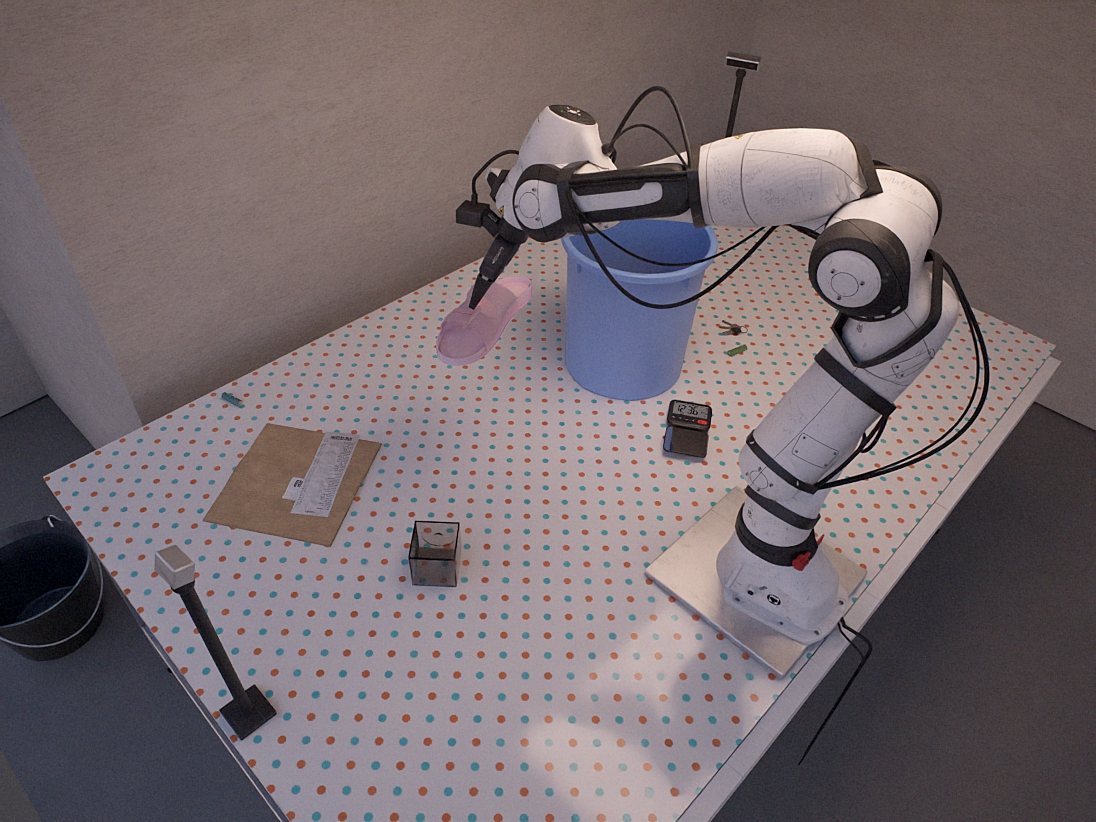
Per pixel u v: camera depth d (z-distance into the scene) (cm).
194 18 138.0
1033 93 233.4
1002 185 252.5
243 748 110.4
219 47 144.0
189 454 151.6
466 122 200.4
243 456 151.7
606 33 223.8
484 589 131.5
